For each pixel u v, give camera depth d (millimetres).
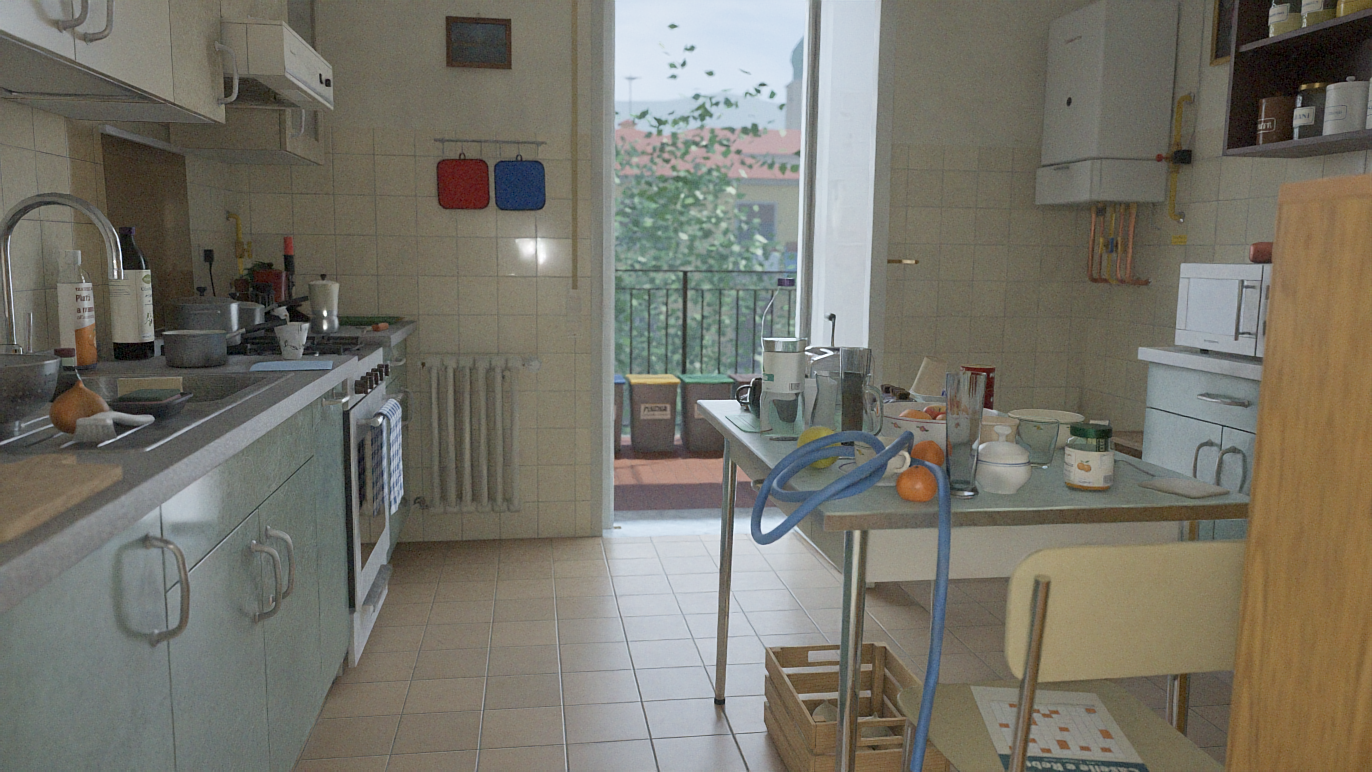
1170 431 2941
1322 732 870
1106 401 4049
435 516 3914
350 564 2582
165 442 1351
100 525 1003
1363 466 822
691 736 2363
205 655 1443
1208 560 1222
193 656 1392
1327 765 863
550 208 3821
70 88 1900
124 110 2153
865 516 1421
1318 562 881
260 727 1731
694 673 2719
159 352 2655
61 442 1362
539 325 3875
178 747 1331
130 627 1175
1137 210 3834
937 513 1437
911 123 3991
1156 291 3721
